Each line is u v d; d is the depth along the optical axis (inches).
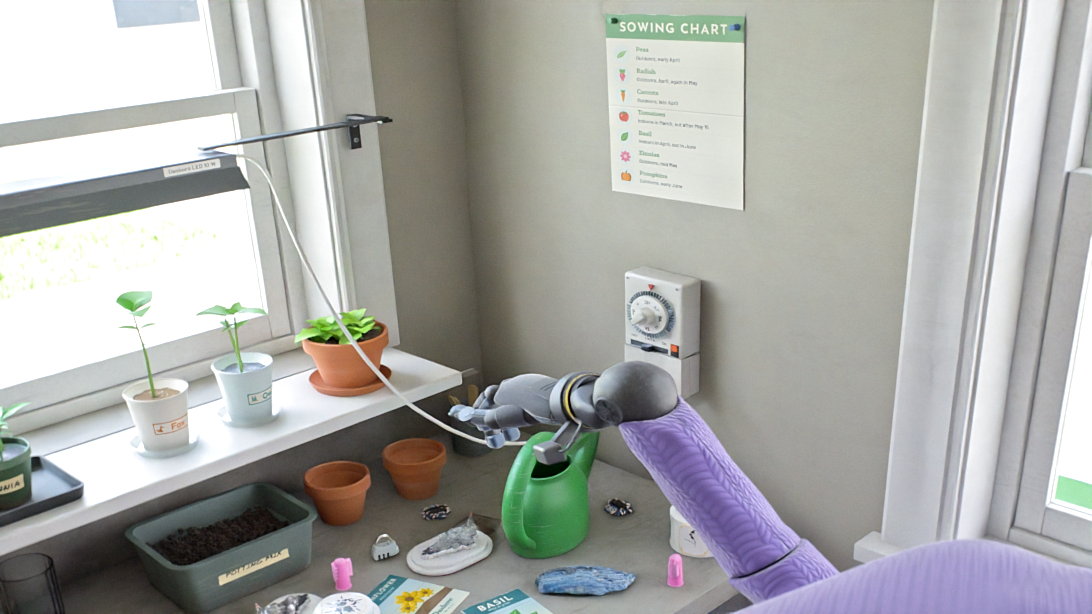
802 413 59.89
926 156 49.54
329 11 61.10
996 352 52.82
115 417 61.55
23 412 59.93
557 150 65.71
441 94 68.57
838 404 58.10
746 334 60.69
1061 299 52.09
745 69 55.20
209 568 55.47
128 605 57.45
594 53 61.38
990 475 56.66
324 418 60.68
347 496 63.01
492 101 68.05
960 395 52.63
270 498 62.07
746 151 56.76
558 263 68.84
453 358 75.43
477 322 76.04
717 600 58.20
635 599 56.72
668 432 38.29
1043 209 50.99
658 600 56.58
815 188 54.75
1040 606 25.13
